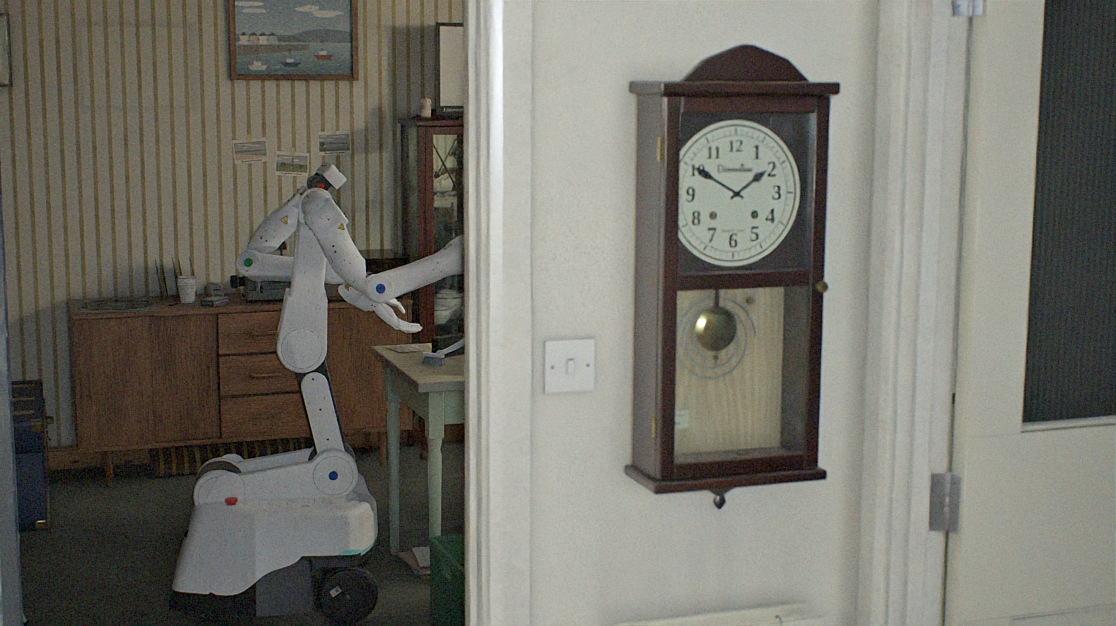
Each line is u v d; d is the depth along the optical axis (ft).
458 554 16.139
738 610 8.607
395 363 17.005
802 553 8.823
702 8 8.129
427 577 17.443
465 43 7.895
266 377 21.442
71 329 21.255
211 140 22.167
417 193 22.161
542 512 8.259
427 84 23.072
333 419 16.209
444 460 22.739
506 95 7.794
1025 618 8.823
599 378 8.251
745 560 8.708
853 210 8.601
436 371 16.569
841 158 8.529
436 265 15.546
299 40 22.330
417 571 17.521
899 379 8.432
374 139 22.934
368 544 16.013
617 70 8.026
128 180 21.875
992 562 8.638
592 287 8.161
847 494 8.863
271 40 22.201
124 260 22.020
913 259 8.348
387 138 22.996
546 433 8.199
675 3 8.076
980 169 8.234
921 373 8.426
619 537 8.430
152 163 21.947
